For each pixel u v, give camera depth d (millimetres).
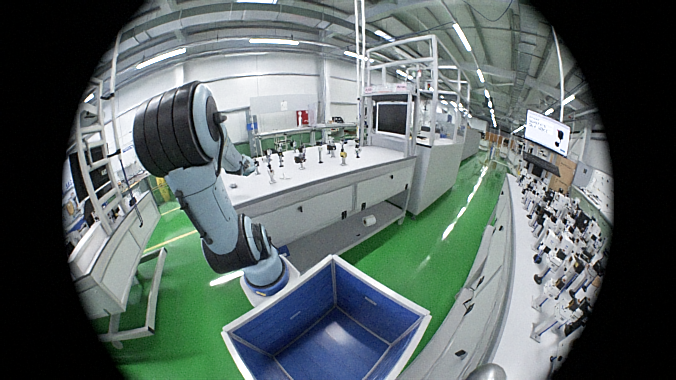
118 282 260
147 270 974
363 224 1637
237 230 255
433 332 782
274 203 811
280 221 876
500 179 3639
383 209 1889
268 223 833
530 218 445
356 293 657
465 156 5093
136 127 66
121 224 438
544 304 125
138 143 74
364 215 1789
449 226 1834
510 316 163
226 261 242
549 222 230
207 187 170
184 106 93
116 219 446
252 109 3835
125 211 515
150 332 367
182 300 865
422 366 488
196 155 130
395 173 1390
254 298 517
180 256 1319
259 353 458
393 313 525
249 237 271
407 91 1117
